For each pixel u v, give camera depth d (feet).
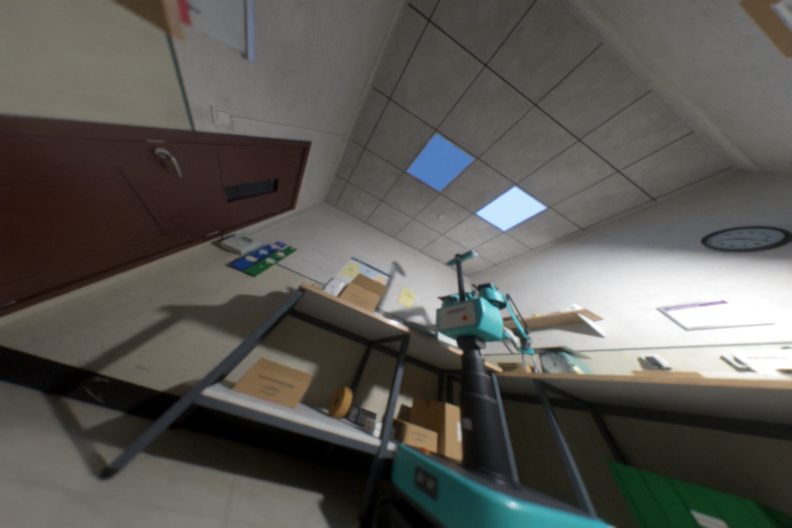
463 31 4.197
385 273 7.332
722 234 4.119
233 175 3.784
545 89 4.539
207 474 1.825
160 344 3.108
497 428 2.093
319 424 2.156
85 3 1.472
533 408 4.564
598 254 5.963
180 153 2.748
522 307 6.739
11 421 1.653
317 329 4.515
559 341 5.124
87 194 2.261
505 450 1.967
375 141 6.425
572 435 3.804
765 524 1.746
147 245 3.389
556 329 5.388
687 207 5.007
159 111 2.250
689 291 3.943
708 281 3.840
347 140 6.584
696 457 2.761
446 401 4.751
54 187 2.015
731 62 3.000
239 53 2.457
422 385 4.754
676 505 2.080
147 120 2.223
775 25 1.976
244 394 2.322
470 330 3.092
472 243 8.722
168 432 2.363
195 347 3.281
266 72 2.885
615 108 4.483
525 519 1.246
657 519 2.102
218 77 2.463
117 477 1.444
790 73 2.727
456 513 1.338
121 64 1.803
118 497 1.286
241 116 3.064
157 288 3.623
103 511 1.163
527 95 4.692
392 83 5.173
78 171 2.072
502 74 4.534
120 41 1.711
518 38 4.081
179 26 1.378
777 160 3.964
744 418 2.590
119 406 2.500
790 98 2.969
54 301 2.834
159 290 3.615
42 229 2.171
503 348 6.215
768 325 3.036
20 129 1.610
